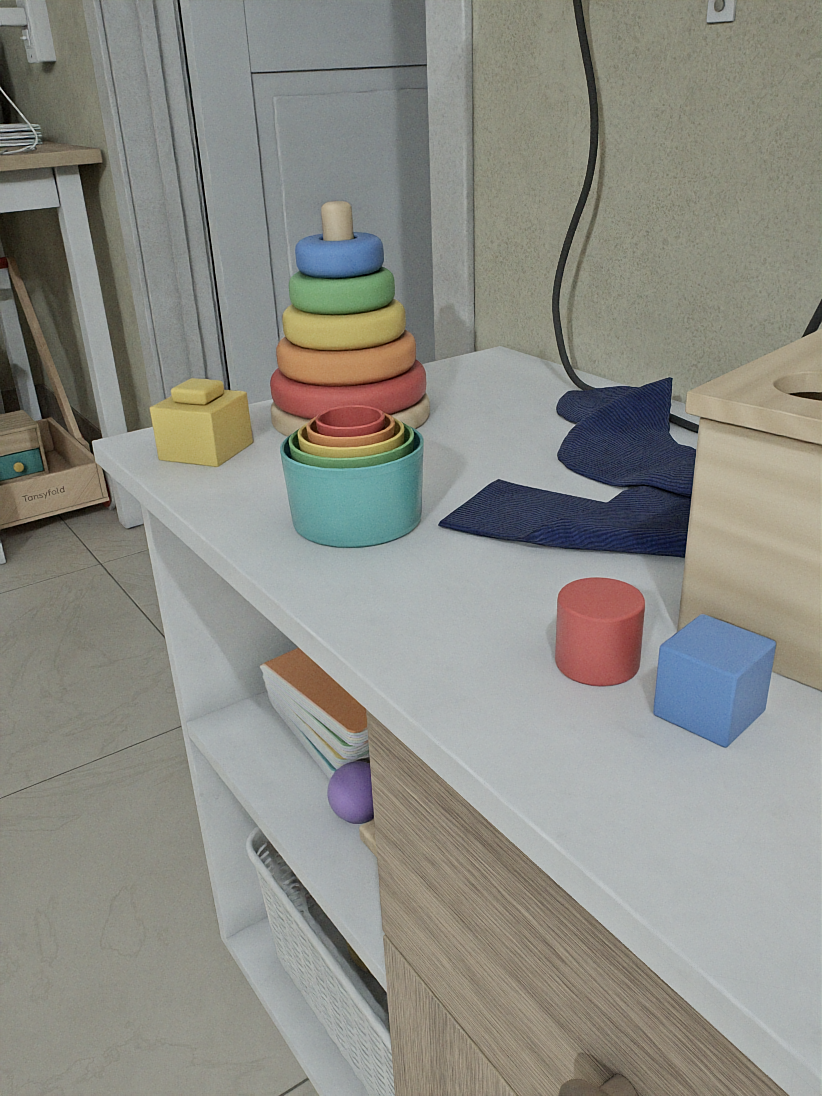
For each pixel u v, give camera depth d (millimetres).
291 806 746
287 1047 946
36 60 1776
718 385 402
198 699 847
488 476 631
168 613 797
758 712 390
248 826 936
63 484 1993
